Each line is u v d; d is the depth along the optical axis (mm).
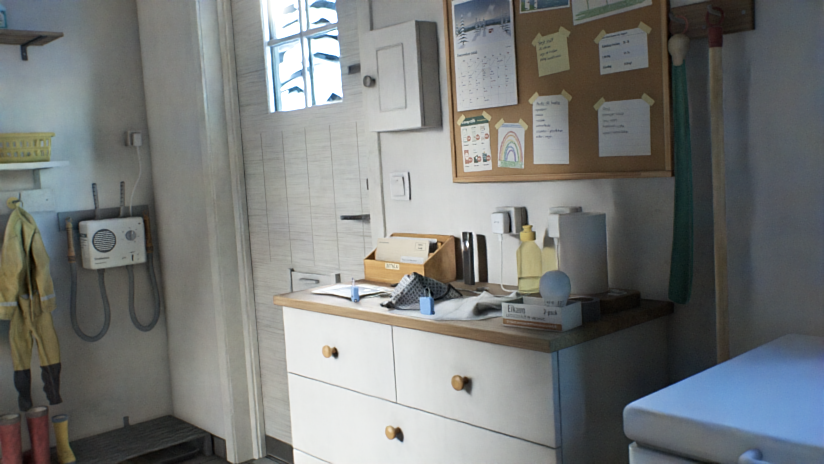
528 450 1515
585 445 1524
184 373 3552
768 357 1279
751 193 1554
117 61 3466
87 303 3409
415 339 1726
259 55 3024
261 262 3174
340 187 2732
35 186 3251
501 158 2008
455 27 2068
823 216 1459
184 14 3198
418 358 1725
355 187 2670
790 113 1483
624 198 1769
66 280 3348
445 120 2160
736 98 1556
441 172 2193
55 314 3322
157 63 3425
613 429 1585
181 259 3453
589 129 1804
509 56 1944
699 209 1639
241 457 3275
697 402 1079
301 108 2862
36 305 3158
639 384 1643
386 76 2203
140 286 3562
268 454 3321
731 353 1620
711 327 1647
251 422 3297
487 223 2085
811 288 1489
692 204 1599
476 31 2015
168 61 3346
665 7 1628
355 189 2671
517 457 1538
